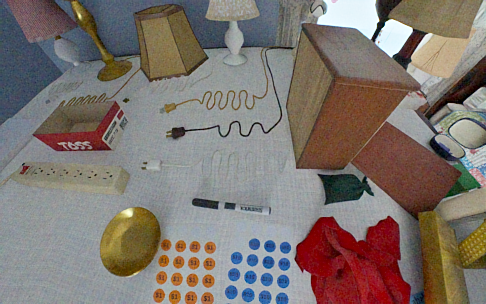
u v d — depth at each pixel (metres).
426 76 0.682
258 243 0.256
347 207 0.285
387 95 0.177
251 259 0.243
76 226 0.271
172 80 0.537
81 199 0.302
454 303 0.157
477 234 0.191
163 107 0.435
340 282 0.206
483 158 0.643
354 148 0.267
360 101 0.189
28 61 0.725
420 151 0.281
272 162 0.345
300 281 0.224
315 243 0.242
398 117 0.420
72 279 0.221
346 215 0.277
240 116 0.422
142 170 0.340
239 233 0.267
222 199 0.303
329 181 0.298
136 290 0.218
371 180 0.310
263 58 0.607
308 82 0.257
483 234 0.184
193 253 0.249
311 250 0.237
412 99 0.409
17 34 0.664
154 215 0.262
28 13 0.420
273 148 0.364
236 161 0.348
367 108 0.196
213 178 0.328
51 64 0.841
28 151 0.382
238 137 0.383
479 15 0.551
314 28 0.252
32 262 0.232
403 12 0.312
